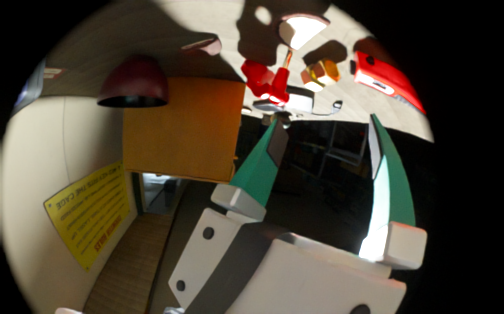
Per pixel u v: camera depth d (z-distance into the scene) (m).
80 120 0.206
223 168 0.282
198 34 0.069
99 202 0.371
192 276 0.052
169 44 0.083
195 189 3.185
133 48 0.074
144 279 0.380
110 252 0.431
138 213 0.703
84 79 0.097
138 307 0.274
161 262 1.287
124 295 0.292
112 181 0.447
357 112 0.117
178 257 1.421
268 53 0.089
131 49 0.074
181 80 0.197
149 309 0.771
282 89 0.093
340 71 0.060
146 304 0.295
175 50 0.099
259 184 0.078
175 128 0.244
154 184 8.851
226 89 0.208
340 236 2.091
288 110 0.305
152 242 0.556
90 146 0.285
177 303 0.912
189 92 0.210
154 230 0.630
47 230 0.130
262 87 0.101
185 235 1.781
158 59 0.117
